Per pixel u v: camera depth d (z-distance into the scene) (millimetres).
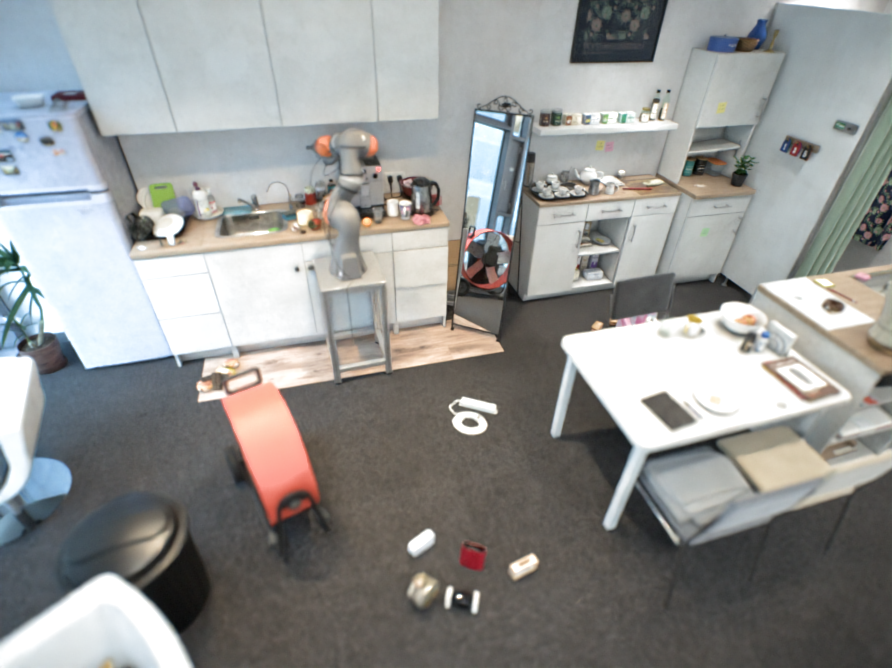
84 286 3028
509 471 2834
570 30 3366
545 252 3930
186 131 2836
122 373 3406
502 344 3768
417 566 2375
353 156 2692
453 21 3138
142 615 1504
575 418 3176
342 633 2127
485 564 2391
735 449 2410
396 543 2467
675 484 2188
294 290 3333
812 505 2694
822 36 3362
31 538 2433
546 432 3076
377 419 3128
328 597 2247
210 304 3222
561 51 3435
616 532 2541
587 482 2785
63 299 3040
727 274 4492
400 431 3054
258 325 3420
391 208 3344
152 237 3001
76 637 1537
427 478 2783
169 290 3085
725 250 4354
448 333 3862
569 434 3067
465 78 3371
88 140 2614
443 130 3548
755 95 3727
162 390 3283
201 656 2042
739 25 3672
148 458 2838
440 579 2327
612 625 2179
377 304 3518
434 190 3813
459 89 3405
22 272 3145
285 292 3323
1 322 3354
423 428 3078
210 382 3276
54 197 2722
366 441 2984
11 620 2132
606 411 3232
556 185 3822
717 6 3540
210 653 2051
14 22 2741
